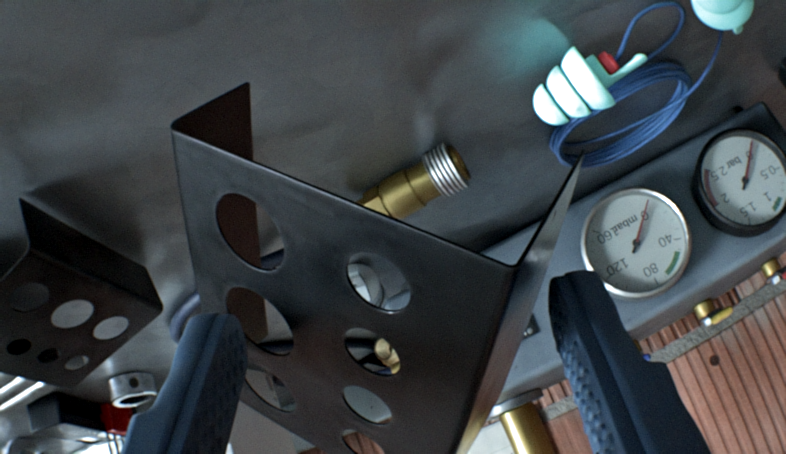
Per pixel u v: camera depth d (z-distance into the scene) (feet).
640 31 0.777
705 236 1.091
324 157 0.788
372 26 0.597
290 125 0.698
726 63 0.965
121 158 0.618
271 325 1.293
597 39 0.762
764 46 0.955
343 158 0.808
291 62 0.601
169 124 0.606
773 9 0.834
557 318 0.396
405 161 0.878
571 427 1.833
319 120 0.711
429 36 0.645
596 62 0.722
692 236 1.102
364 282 1.112
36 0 0.384
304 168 0.793
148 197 0.705
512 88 0.803
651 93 0.968
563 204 0.371
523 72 0.777
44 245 0.580
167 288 0.946
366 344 1.657
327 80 0.650
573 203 1.233
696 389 1.698
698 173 1.066
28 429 1.379
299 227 0.339
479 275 0.290
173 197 0.729
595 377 0.312
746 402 1.609
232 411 0.388
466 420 0.367
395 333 0.348
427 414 0.380
